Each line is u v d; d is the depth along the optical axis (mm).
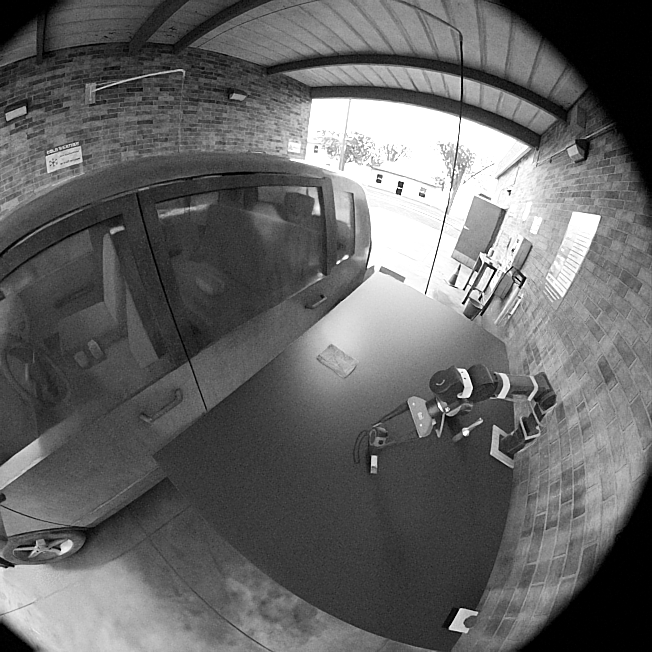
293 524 423
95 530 731
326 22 909
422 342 959
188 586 643
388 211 9551
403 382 774
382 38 979
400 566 318
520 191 2170
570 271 743
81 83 916
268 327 967
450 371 403
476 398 373
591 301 479
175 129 2326
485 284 3351
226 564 780
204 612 536
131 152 2110
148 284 517
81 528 559
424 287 3313
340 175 1026
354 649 349
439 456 549
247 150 3440
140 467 730
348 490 491
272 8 720
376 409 684
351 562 345
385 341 941
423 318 1115
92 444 499
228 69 2055
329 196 992
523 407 951
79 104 1120
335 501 469
